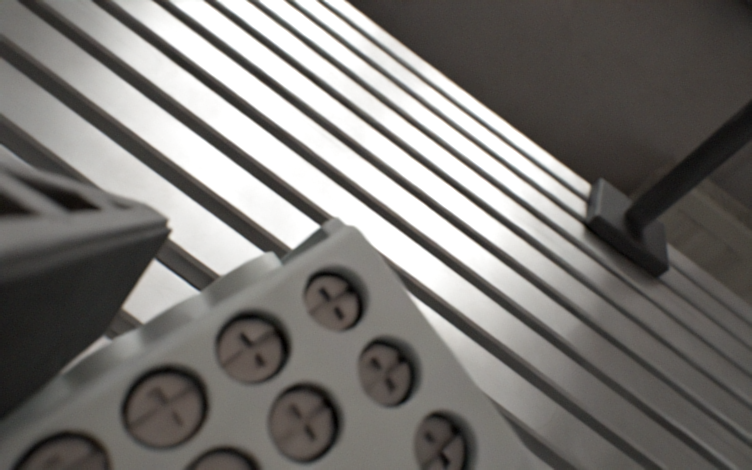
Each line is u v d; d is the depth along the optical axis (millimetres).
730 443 287
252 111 273
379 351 66
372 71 365
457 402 64
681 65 924
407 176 302
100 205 58
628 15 915
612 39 941
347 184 275
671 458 255
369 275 67
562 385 251
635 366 290
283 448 58
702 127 959
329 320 65
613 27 931
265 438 55
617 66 959
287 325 61
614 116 1000
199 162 229
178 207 208
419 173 310
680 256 417
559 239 341
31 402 66
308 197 248
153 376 56
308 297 65
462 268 275
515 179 365
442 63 1062
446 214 301
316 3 391
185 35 284
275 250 224
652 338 317
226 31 307
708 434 282
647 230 387
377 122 325
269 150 257
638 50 935
